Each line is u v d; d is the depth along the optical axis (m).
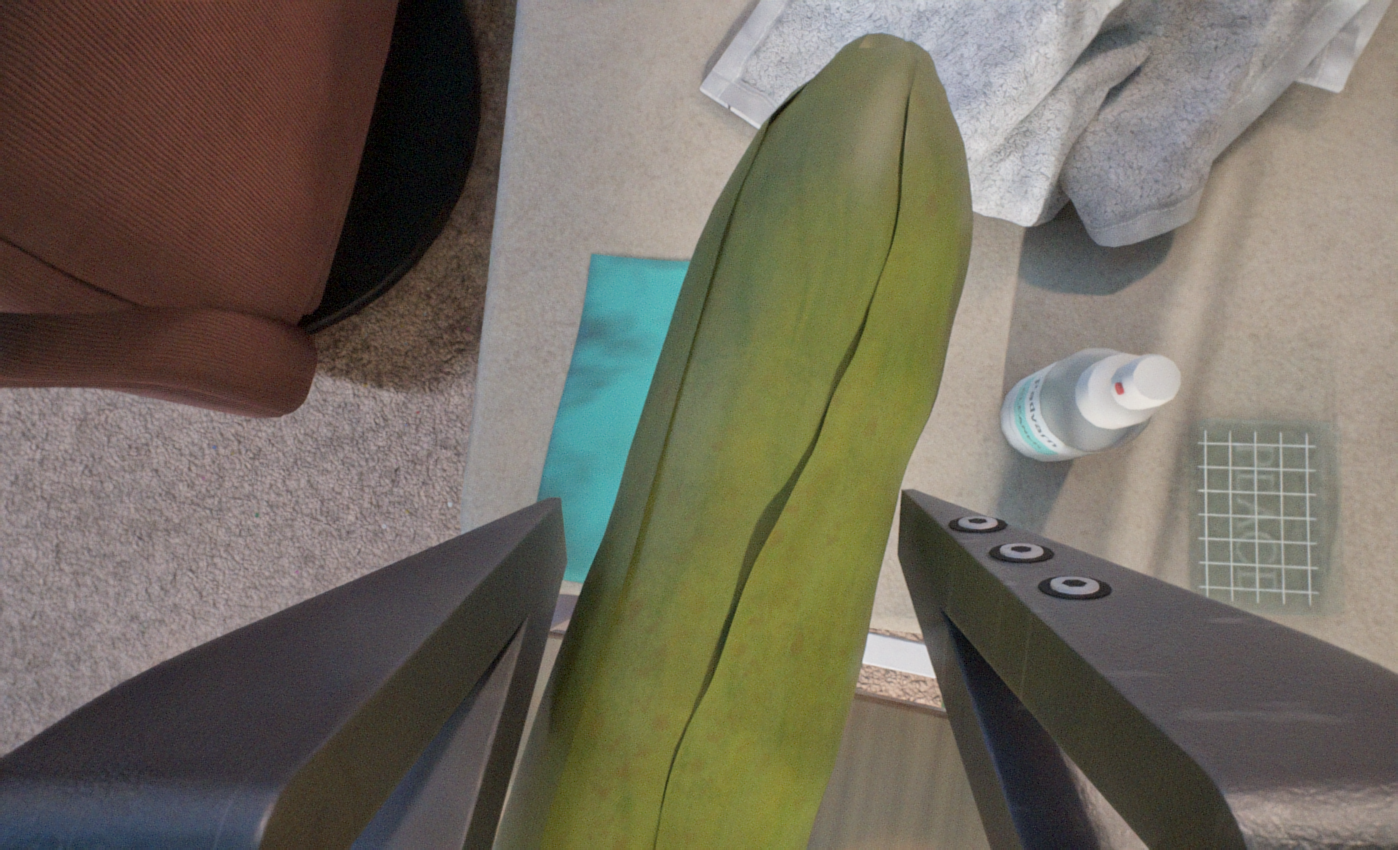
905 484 0.480
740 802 0.124
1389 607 0.469
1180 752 0.075
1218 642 0.091
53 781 0.075
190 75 0.681
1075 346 0.482
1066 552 0.114
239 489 1.240
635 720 0.124
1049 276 0.485
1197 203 0.471
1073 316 0.483
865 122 0.133
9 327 0.681
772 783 0.125
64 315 0.711
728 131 0.496
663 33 0.500
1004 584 0.106
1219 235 0.484
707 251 0.138
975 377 0.483
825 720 0.129
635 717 0.125
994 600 0.109
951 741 0.549
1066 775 0.113
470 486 0.487
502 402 0.489
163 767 0.076
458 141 1.241
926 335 0.134
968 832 0.545
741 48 0.494
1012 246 0.487
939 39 0.466
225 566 1.234
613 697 0.126
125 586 1.236
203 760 0.077
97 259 0.671
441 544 0.123
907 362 0.131
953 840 0.545
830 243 0.129
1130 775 0.083
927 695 1.196
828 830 0.548
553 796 0.125
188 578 1.234
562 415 0.487
